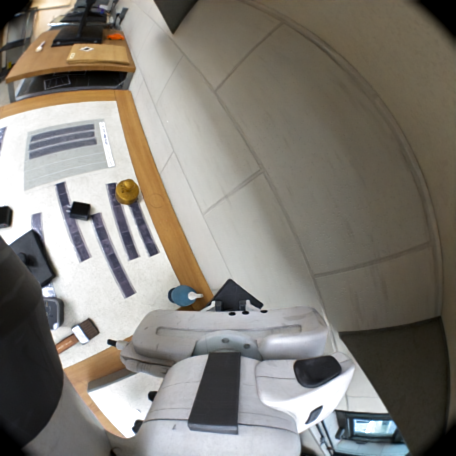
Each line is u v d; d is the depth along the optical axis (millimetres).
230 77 247
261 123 246
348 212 199
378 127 134
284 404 51
